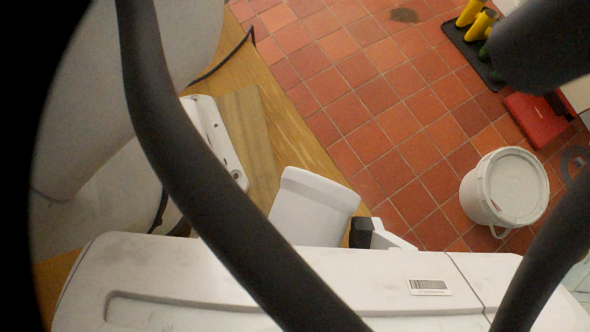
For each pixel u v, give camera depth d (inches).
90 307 2.69
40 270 11.84
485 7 67.73
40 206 3.34
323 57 56.47
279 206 6.36
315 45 56.22
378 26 60.24
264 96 18.37
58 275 12.57
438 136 61.31
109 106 3.74
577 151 71.03
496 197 52.72
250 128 17.33
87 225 5.85
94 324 2.54
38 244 3.84
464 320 4.67
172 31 3.98
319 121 55.29
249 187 17.07
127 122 4.39
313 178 6.25
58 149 3.20
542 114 65.04
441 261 5.70
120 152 7.13
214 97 17.41
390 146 58.49
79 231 5.55
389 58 60.16
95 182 6.35
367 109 58.11
